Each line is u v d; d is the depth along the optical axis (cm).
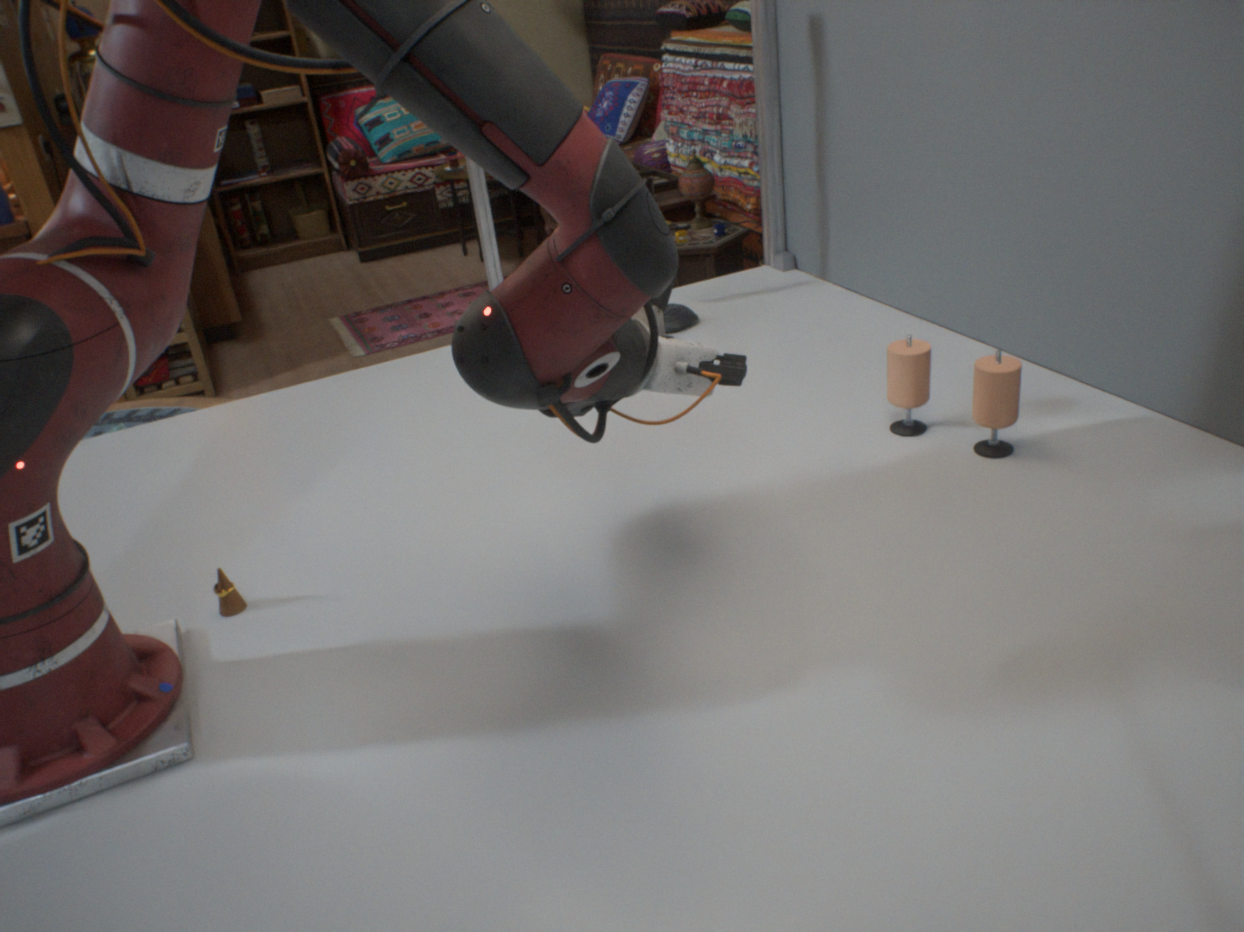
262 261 569.2
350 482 127.0
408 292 495.4
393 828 75.2
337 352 428.9
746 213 370.4
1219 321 108.2
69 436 75.4
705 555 103.0
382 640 96.4
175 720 86.4
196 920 69.7
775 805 73.0
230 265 585.6
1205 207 105.9
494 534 111.6
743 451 122.3
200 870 73.6
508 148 67.0
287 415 149.0
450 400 146.9
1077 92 116.4
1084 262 122.7
